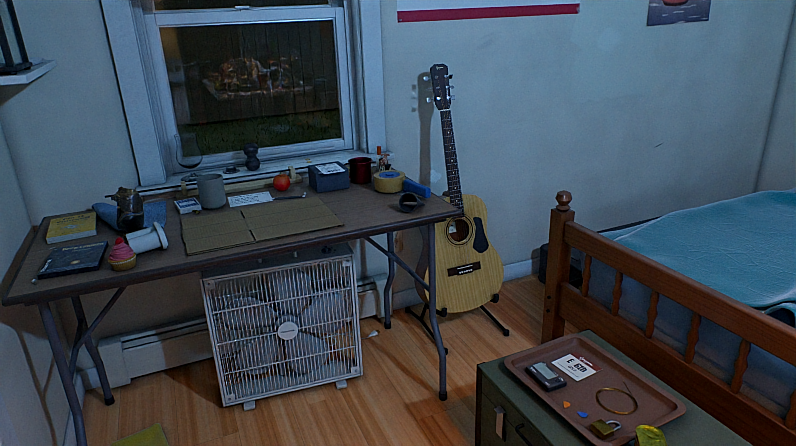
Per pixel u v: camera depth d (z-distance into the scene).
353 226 1.589
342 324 2.017
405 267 2.029
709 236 1.954
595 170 2.803
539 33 2.404
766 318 1.334
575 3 2.429
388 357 2.215
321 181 1.872
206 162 2.089
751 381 1.450
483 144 2.474
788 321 1.448
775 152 3.246
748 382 1.461
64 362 1.456
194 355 2.167
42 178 1.811
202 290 1.776
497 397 1.515
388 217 1.647
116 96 1.821
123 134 1.866
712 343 1.543
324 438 1.811
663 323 1.697
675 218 2.112
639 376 1.482
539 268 2.750
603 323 1.868
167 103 1.967
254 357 1.968
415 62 2.212
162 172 1.941
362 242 2.384
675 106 2.887
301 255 1.901
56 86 1.744
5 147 1.710
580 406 1.413
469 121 2.405
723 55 2.908
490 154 2.507
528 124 2.539
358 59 2.140
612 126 2.753
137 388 2.087
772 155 3.265
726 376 1.528
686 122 2.959
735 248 1.853
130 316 2.077
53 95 1.748
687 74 2.847
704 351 1.575
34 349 1.613
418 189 1.777
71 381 1.482
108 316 2.044
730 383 1.522
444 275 2.229
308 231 1.551
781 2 2.957
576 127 2.661
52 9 1.675
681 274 1.558
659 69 2.757
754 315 1.352
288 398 2.003
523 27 2.362
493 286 2.324
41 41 1.690
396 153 2.311
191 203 1.777
